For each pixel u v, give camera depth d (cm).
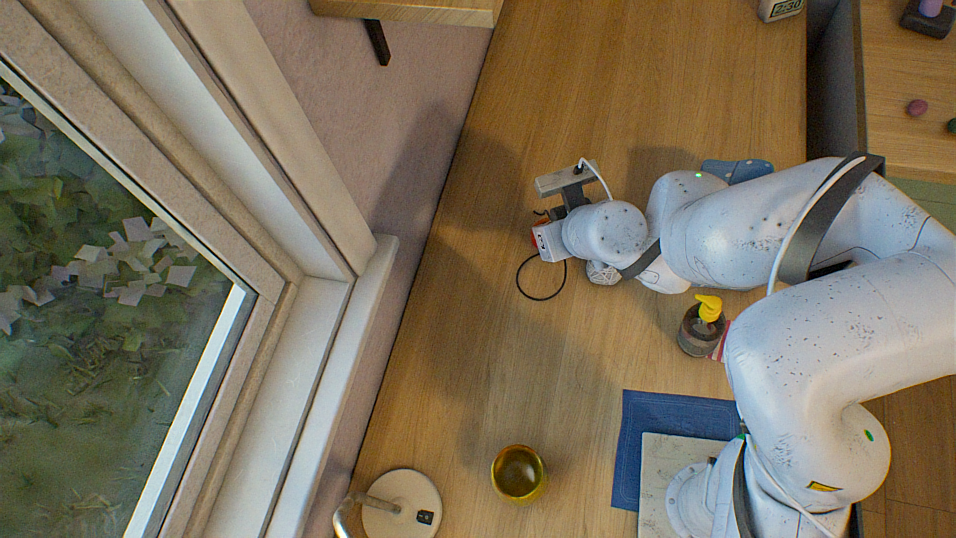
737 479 49.9
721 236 43.7
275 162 59.8
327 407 76.0
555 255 82.5
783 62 120.9
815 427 34.6
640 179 112.6
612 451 91.7
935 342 34.0
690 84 121.2
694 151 113.9
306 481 72.2
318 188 67.4
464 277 107.9
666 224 57.4
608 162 115.1
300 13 59.4
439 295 106.9
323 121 67.7
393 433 97.0
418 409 98.2
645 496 86.8
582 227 71.0
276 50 56.6
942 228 37.1
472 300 105.7
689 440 89.5
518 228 111.0
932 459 152.4
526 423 95.2
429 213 112.0
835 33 129.5
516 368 99.3
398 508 87.1
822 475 35.9
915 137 97.0
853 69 115.0
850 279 36.5
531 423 95.1
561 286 102.9
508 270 107.5
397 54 84.8
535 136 119.9
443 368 100.8
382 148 85.4
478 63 127.5
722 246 43.7
